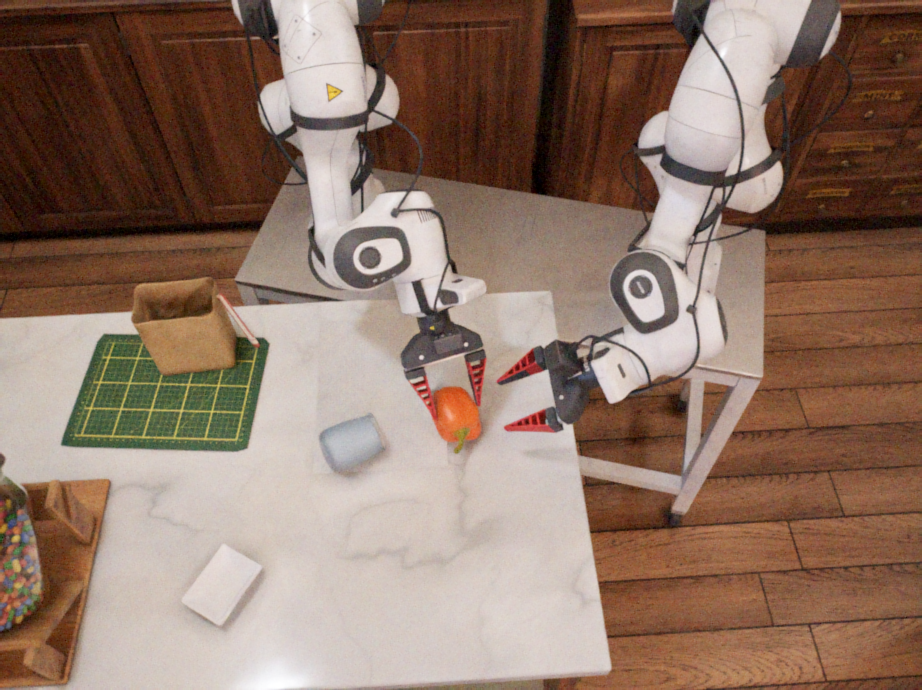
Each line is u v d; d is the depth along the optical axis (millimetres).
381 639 1092
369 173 1581
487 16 2087
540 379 1333
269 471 1238
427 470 1238
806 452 2248
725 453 2248
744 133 1000
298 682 1060
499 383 1231
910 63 2143
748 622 1979
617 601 2010
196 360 1317
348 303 1429
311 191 1188
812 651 1938
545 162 2663
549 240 1725
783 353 2444
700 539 2103
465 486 1222
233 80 2201
